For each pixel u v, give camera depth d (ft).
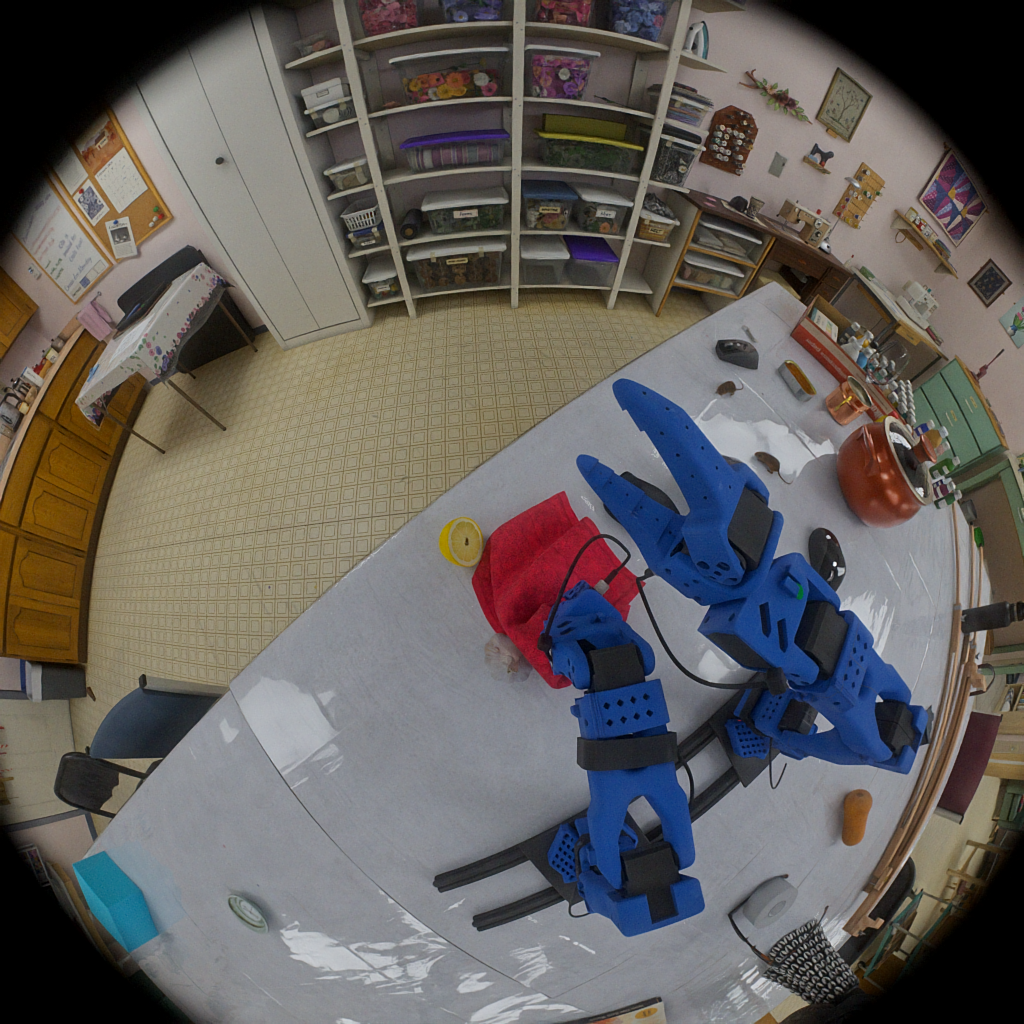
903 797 0.796
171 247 2.371
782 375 1.722
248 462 4.201
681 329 5.167
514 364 4.702
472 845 0.969
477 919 0.808
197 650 3.302
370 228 3.260
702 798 0.991
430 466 4.152
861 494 1.254
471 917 0.831
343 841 0.931
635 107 1.925
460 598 1.282
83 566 3.146
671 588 1.300
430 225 3.791
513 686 1.184
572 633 0.706
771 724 0.747
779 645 0.363
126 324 2.318
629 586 1.161
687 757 1.024
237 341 4.906
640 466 1.467
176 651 3.260
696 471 0.340
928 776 0.738
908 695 0.335
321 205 2.585
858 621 0.367
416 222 3.451
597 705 0.532
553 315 5.114
